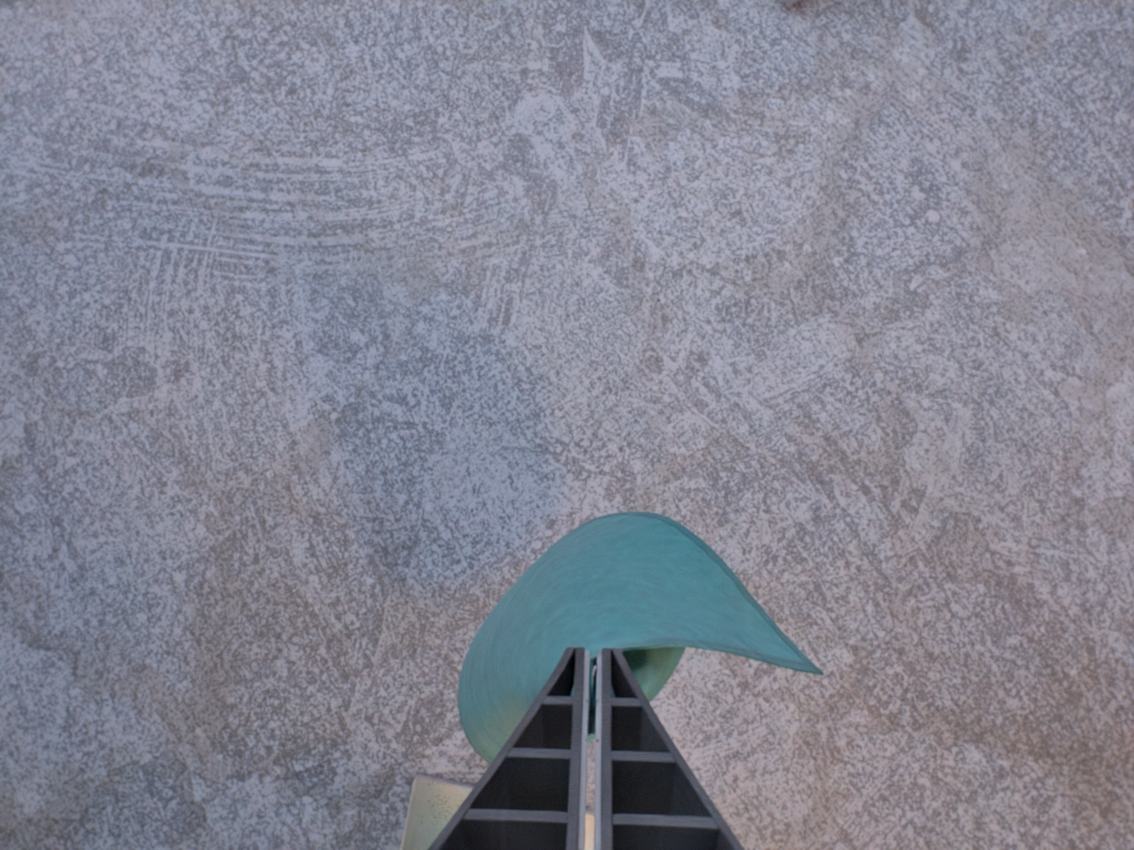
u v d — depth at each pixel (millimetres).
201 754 611
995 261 641
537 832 161
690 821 159
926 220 645
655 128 655
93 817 607
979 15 661
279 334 642
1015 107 653
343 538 626
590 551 317
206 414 637
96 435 636
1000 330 635
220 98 663
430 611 619
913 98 655
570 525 624
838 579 618
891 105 655
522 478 628
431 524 626
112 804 608
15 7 673
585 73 661
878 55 659
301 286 646
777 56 660
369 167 655
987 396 630
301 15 669
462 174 654
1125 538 618
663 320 639
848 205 647
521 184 652
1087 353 632
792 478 626
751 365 635
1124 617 612
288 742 611
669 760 173
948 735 605
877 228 645
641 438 630
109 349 643
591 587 276
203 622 621
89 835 606
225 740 612
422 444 632
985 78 656
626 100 658
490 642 341
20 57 668
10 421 638
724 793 603
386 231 650
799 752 605
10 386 641
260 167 656
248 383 639
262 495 630
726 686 611
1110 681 608
